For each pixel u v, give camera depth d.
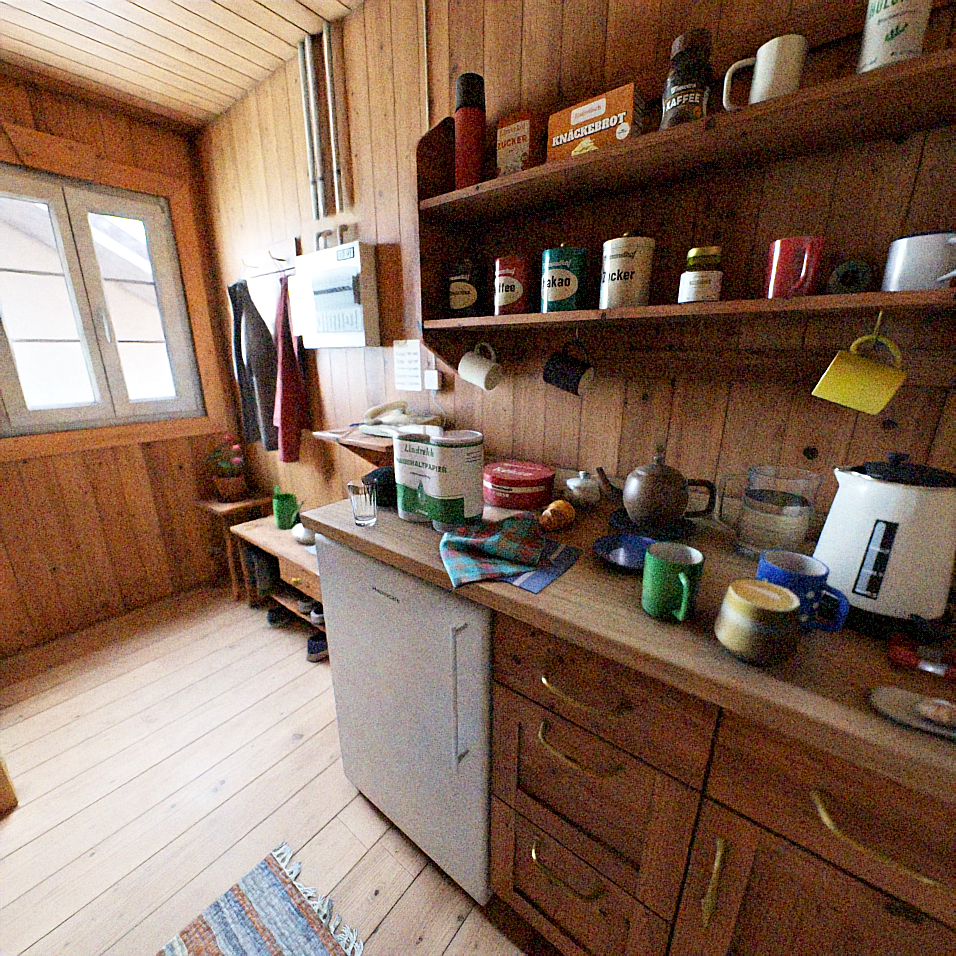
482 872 0.953
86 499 1.993
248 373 1.959
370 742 1.138
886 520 0.567
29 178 1.685
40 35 1.388
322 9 1.304
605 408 1.110
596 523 0.984
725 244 0.874
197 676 1.764
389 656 0.980
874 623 0.579
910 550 0.556
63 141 1.707
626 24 0.890
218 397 2.348
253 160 1.799
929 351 0.722
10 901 1.027
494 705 0.817
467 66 1.124
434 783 0.987
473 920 0.998
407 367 1.515
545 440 1.241
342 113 1.432
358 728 1.162
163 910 1.014
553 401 1.197
